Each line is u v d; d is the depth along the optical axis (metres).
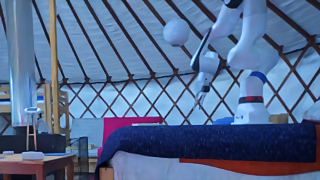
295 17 3.047
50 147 2.700
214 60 1.818
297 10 2.946
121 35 4.378
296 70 3.462
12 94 2.269
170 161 1.368
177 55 4.502
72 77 5.523
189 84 4.740
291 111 3.503
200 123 4.752
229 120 3.144
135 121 4.631
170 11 3.697
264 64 1.484
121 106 5.480
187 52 4.326
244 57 1.465
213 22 3.572
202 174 1.373
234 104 4.285
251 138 1.306
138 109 5.367
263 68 1.486
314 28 3.087
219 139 1.324
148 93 5.238
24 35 2.203
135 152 1.353
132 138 1.377
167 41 3.641
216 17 3.536
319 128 1.309
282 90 3.651
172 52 4.461
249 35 1.464
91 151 4.121
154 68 4.968
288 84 3.571
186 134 1.357
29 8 2.214
